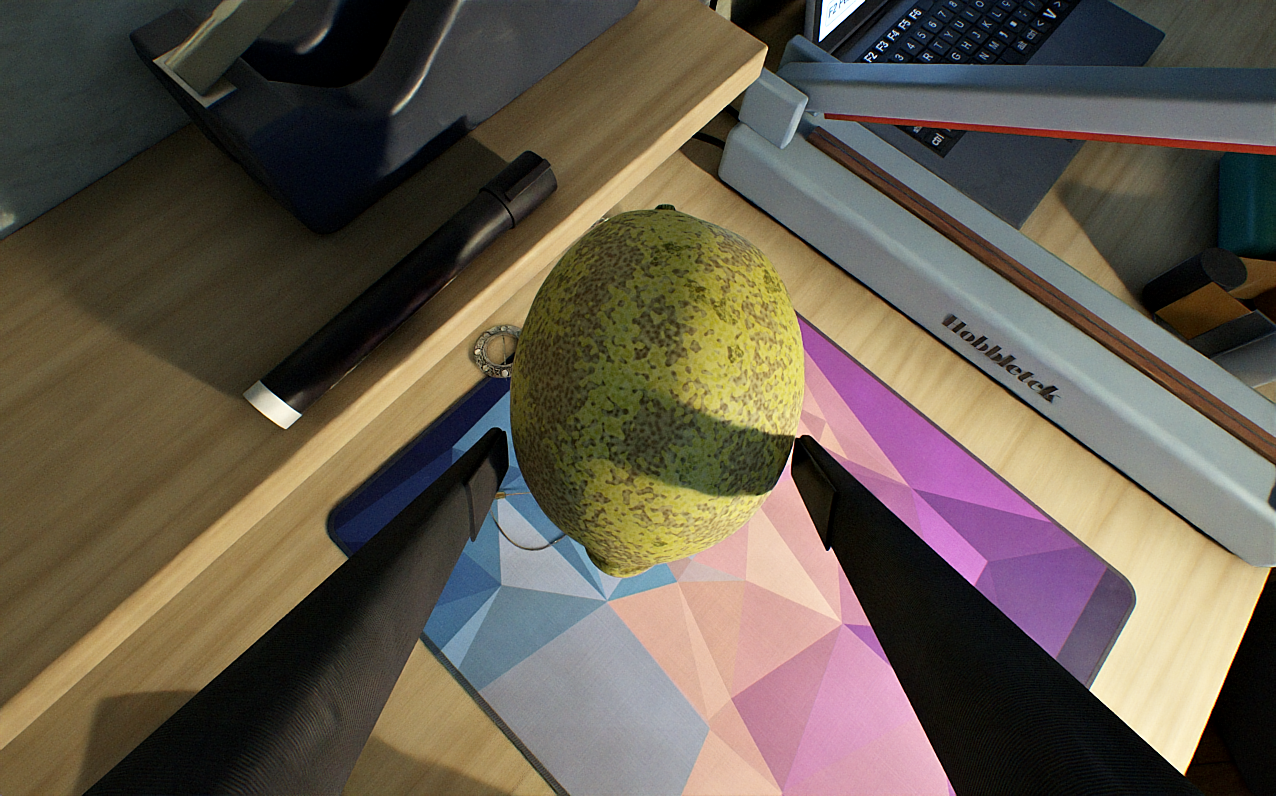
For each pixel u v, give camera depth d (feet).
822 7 1.541
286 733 0.199
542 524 1.274
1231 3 2.058
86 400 0.650
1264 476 1.224
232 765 0.181
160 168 0.761
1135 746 0.191
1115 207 1.698
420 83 0.689
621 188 0.835
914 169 1.446
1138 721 1.219
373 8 0.742
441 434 1.328
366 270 0.730
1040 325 1.314
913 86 1.157
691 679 1.187
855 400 1.426
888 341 1.494
